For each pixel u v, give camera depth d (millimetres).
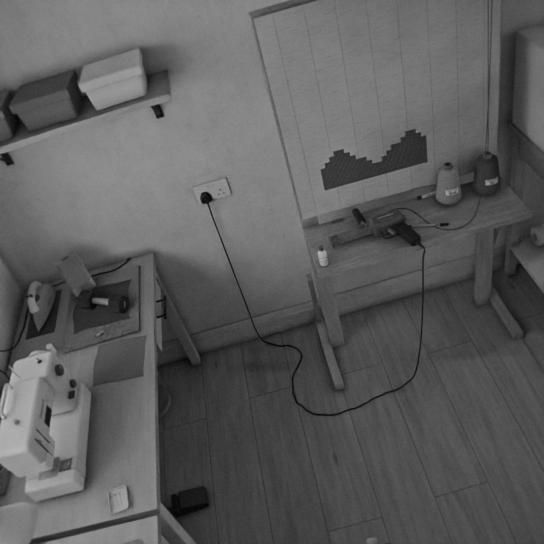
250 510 2315
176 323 2734
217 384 2835
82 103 1963
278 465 2437
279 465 2436
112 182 2269
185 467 2531
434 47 1871
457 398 2470
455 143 2141
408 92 1968
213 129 2190
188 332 2910
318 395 2652
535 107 2098
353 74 1892
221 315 2868
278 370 2812
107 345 2147
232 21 1929
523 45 2044
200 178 2326
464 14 1809
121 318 2221
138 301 2274
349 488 2288
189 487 2454
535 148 2174
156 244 2510
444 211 2172
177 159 2250
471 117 2075
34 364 1772
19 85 1948
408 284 2915
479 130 2118
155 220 2425
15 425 1585
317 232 2254
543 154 2130
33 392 1664
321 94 1923
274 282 2777
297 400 2659
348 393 2622
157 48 1948
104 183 2266
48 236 2387
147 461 1736
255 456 2494
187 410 2760
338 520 2202
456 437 2339
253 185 2390
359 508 2218
